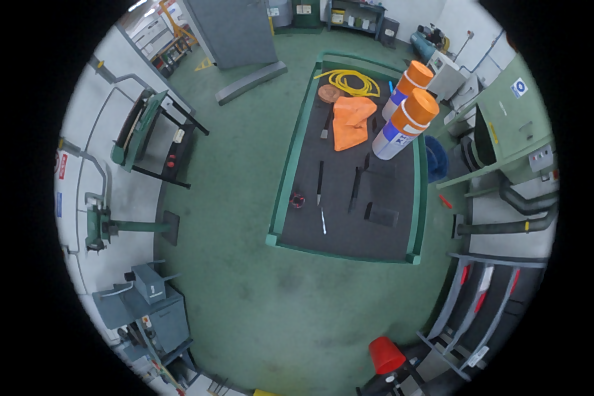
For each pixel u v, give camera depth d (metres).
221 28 0.901
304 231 0.397
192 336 0.888
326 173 0.426
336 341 0.923
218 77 1.653
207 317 0.992
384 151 0.383
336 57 1.610
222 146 1.365
